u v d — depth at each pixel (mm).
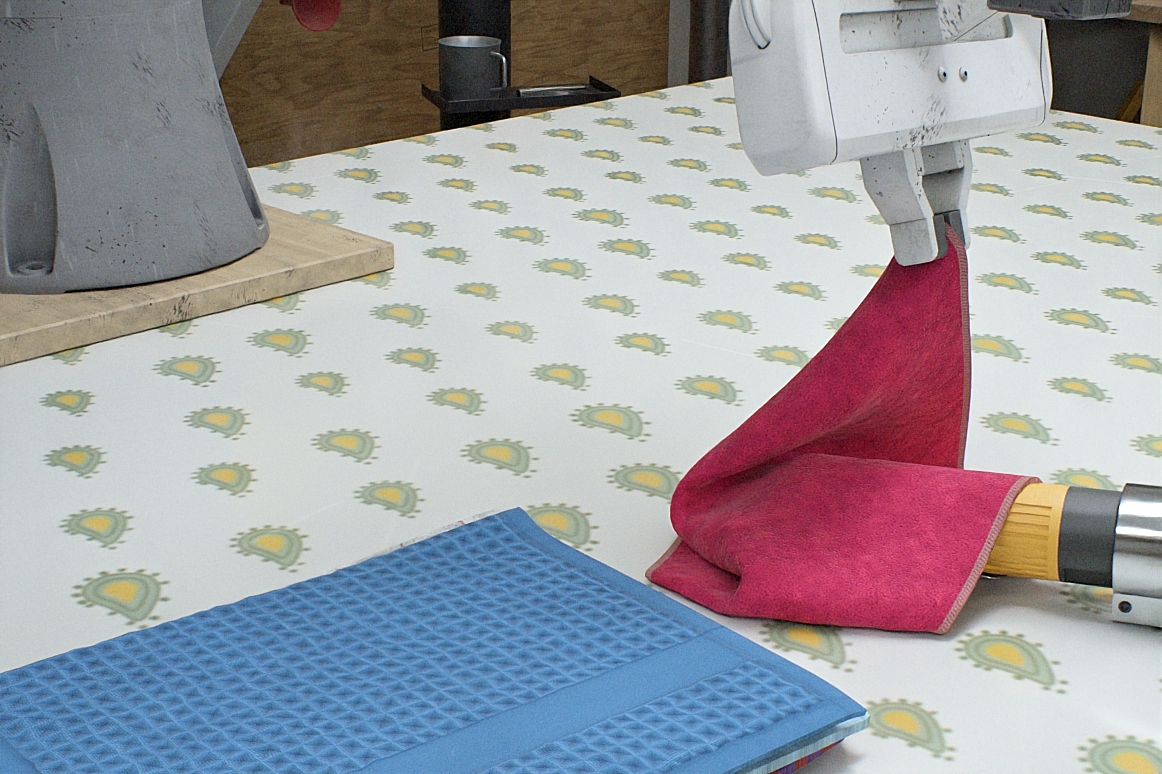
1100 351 1085
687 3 3922
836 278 1220
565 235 1313
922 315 783
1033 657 732
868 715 658
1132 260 1267
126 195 1118
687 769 602
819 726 629
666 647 677
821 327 1122
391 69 3401
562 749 609
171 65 1137
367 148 1567
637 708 635
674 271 1232
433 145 1580
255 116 3220
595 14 3725
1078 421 977
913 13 755
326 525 844
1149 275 1234
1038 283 1214
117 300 1099
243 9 2514
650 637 684
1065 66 5011
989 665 726
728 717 630
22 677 650
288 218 1279
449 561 742
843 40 712
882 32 735
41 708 630
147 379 1024
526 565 740
